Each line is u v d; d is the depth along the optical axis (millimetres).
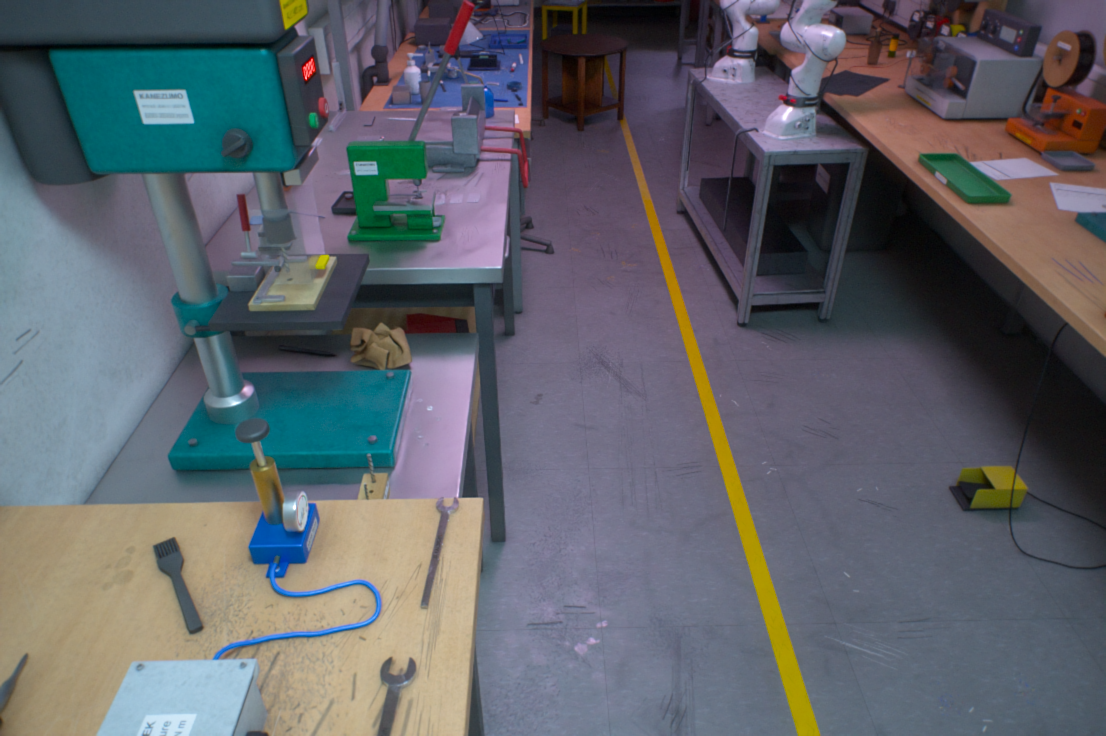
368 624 931
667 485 2427
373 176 1769
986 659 1912
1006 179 2274
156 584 985
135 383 1488
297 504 977
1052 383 2874
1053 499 2372
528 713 1797
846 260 3711
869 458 2530
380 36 3240
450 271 1712
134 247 1492
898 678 1869
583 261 3708
